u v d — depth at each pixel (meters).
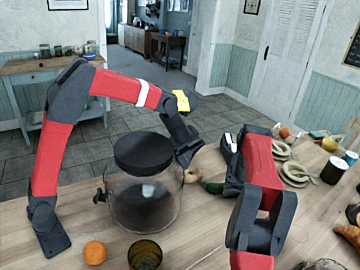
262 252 0.298
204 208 0.619
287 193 0.294
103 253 0.424
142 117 2.966
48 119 0.354
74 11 2.149
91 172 1.926
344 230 0.527
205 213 0.603
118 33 8.218
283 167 0.766
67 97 0.348
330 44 2.205
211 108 3.446
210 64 3.626
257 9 2.978
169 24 5.417
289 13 2.562
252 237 0.297
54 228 0.483
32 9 1.915
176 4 4.889
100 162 2.065
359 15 1.878
